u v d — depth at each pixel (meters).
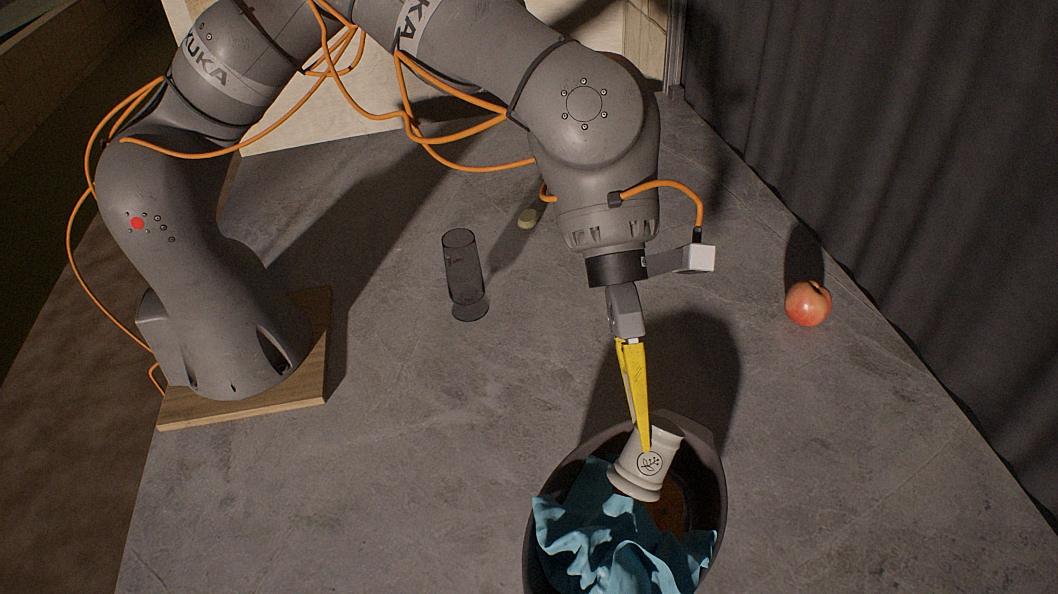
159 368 2.084
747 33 1.306
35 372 2.106
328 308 1.117
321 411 0.957
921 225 0.895
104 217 0.729
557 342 1.036
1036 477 0.732
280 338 0.975
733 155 1.464
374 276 1.203
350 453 0.894
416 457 0.882
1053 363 0.687
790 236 1.211
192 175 0.755
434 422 0.928
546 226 1.289
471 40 0.534
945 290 0.882
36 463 1.787
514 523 0.795
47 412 1.952
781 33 1.180
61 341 2.229
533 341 1.042
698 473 0.792
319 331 1.071
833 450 0.837
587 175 0.539
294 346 1.001
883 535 0.734
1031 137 0.672
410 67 0.609
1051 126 0.638
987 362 0.814
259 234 1.348
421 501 0.828
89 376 2.074
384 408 0.954
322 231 1.336
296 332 1.011
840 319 1.028
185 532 0.805
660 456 0.571
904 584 0.683
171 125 0.761
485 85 0.536
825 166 1.133
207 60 0.656
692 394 0.933
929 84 0.824
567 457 0.777
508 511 0.809
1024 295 0.726
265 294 0.947
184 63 0.666
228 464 0.889
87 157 0.725
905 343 0.975
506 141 1.586
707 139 1.531
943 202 0.841
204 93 0.677
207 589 0.741
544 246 1.237
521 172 1.462
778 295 1.084
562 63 0.498
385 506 0.825
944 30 0.771
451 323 1.088
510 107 0.515
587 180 0.541
